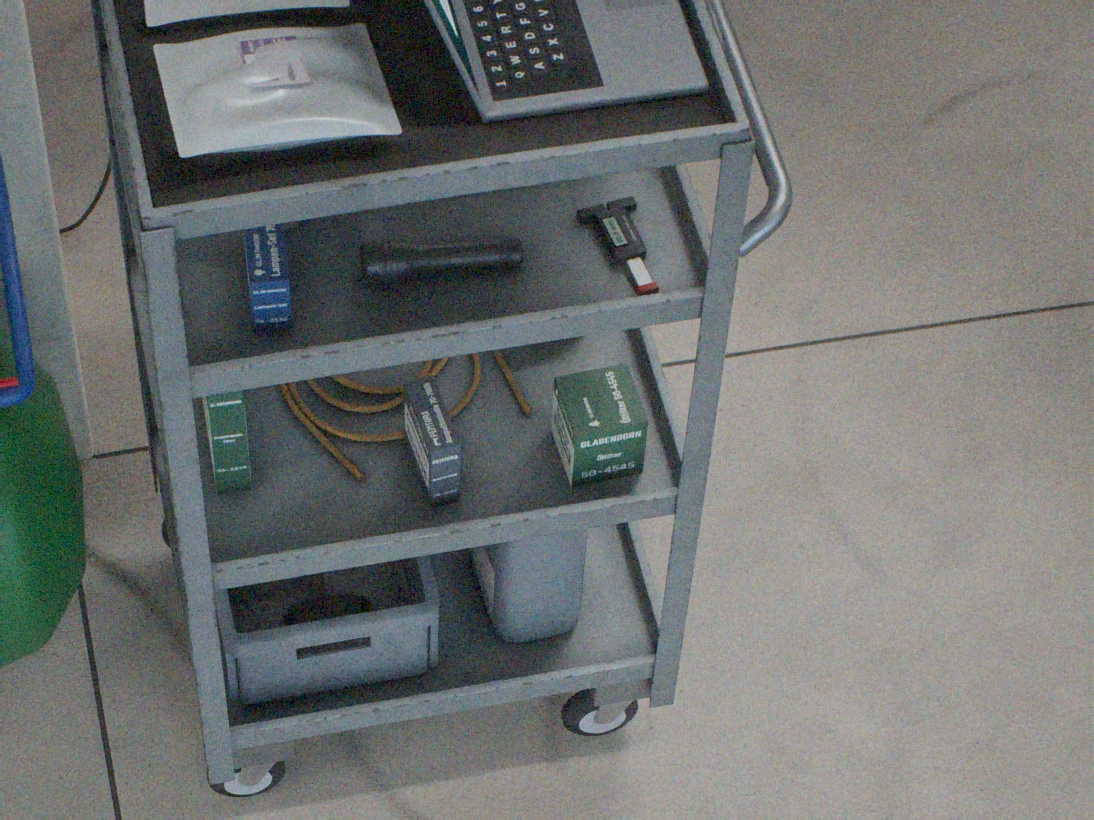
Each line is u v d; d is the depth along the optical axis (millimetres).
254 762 3538
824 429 3940
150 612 3800
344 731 3710
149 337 3289
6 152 3349
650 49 2707
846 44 4300
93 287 4070
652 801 3657
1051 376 3986
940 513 3871
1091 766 3677
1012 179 4167
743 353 4008
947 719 3713
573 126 2679
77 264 4091
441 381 3289
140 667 3759
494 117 2670
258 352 2863
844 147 4195
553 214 2950
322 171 2652
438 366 3290
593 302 2892
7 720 3721
